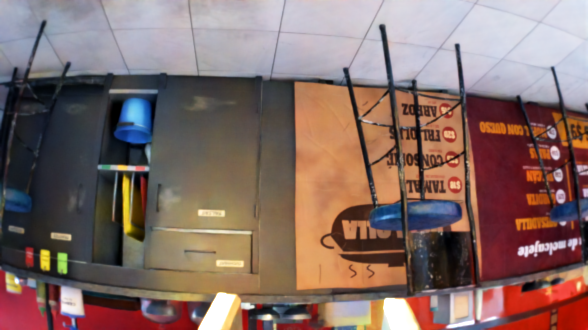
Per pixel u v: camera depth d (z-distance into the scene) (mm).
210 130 1804
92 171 1689
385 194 1841
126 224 1697
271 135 1856
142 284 1583
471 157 1963
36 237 1558
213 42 1650
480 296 1850
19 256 1501
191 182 1725
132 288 1544
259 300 1611
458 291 1734
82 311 1620
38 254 1532
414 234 1344
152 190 1692
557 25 1408
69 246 1580
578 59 1639
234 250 1674
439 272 1305
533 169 2004
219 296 155
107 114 1846
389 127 1936
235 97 1869
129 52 1678
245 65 1844
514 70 1829
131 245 2115
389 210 1442
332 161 1851
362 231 1779
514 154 2010
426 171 1898
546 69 1785
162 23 1495
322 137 1875
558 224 1935
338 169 1845
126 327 2983
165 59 1760
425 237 1343
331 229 1759
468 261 1365
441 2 1380
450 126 1996
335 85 1977
